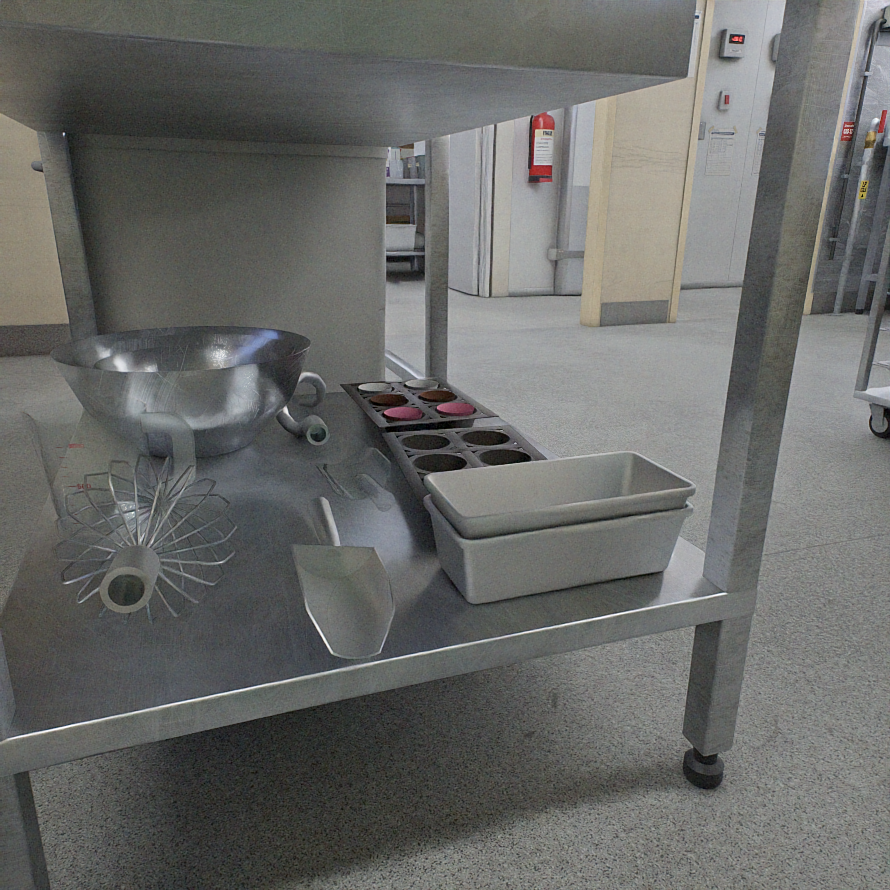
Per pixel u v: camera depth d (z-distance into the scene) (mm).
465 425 1185
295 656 605
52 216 1200
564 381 2587
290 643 622
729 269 5468
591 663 1001
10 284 2825
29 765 524
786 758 838
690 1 568
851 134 3894
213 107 798
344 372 1517
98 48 498
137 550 557
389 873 690
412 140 1182
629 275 3718
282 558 770
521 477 770
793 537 1388
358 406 1344
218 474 1004
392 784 792
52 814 756
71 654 607
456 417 1162
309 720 888
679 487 733
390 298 4779
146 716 542
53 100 775
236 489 952
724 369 2791
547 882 683
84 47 496
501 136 4588
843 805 776
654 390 2470
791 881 690
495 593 681
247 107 792
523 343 3284
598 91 654
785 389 655
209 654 607
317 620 623
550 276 4993
